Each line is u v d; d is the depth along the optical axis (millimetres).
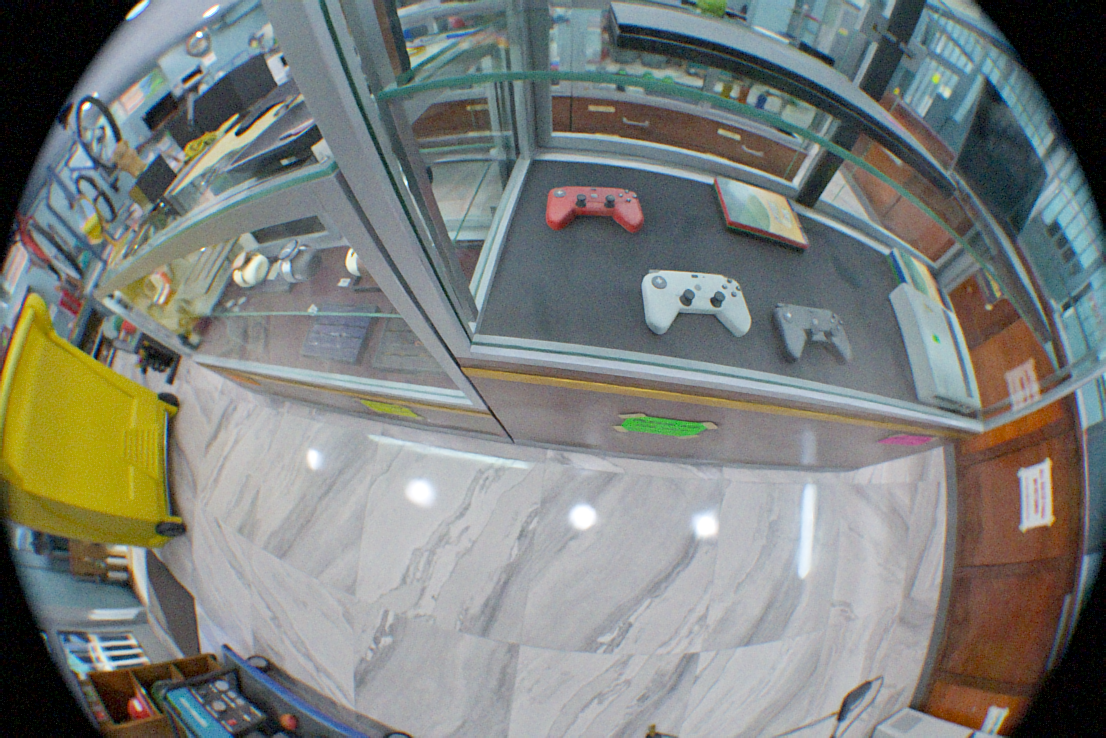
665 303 380
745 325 372
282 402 1087
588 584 887
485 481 995
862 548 853
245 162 129
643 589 876
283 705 500
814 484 960
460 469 1008
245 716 333
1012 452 425
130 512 497
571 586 886
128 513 482
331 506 955
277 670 690
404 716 694
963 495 724
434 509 964
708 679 747
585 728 702
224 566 825
